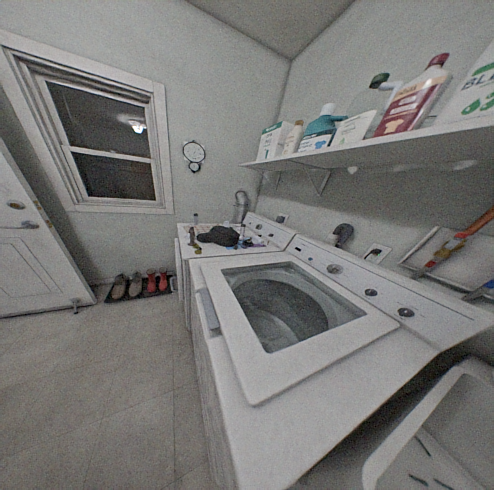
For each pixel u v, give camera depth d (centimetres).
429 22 49.6
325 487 31.2
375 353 37.6
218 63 91.8
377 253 65.3
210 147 115.8
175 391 81.2
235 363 30.2
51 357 89.1
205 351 43.6
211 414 41.7
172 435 67.2
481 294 42.4
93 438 64.1
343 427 24.8
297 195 107.0
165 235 144.9
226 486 29.5
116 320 115.8
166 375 87.3
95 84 82.8
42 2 63.9
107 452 61.3
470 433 41.0
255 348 33.4
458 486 39.3
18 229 80.8
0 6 61.5
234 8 76.2
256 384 27.3
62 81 81.0
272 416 25.1
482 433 39.4
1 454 58.2
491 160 41.8
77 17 68.4
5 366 82.9
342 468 29.9
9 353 88.6
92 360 90.0
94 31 71.8
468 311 37.7
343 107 75.3
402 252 59.5
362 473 23.9
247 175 138.9
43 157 88.3
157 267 163.2
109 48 75.8
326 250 71.6
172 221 139.3
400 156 45.4
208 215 148.6
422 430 48.4
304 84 95.1
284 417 25.1
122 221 124.4
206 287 54.1
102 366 87.8
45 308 113.2
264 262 72.8
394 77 58.0
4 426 64.4
